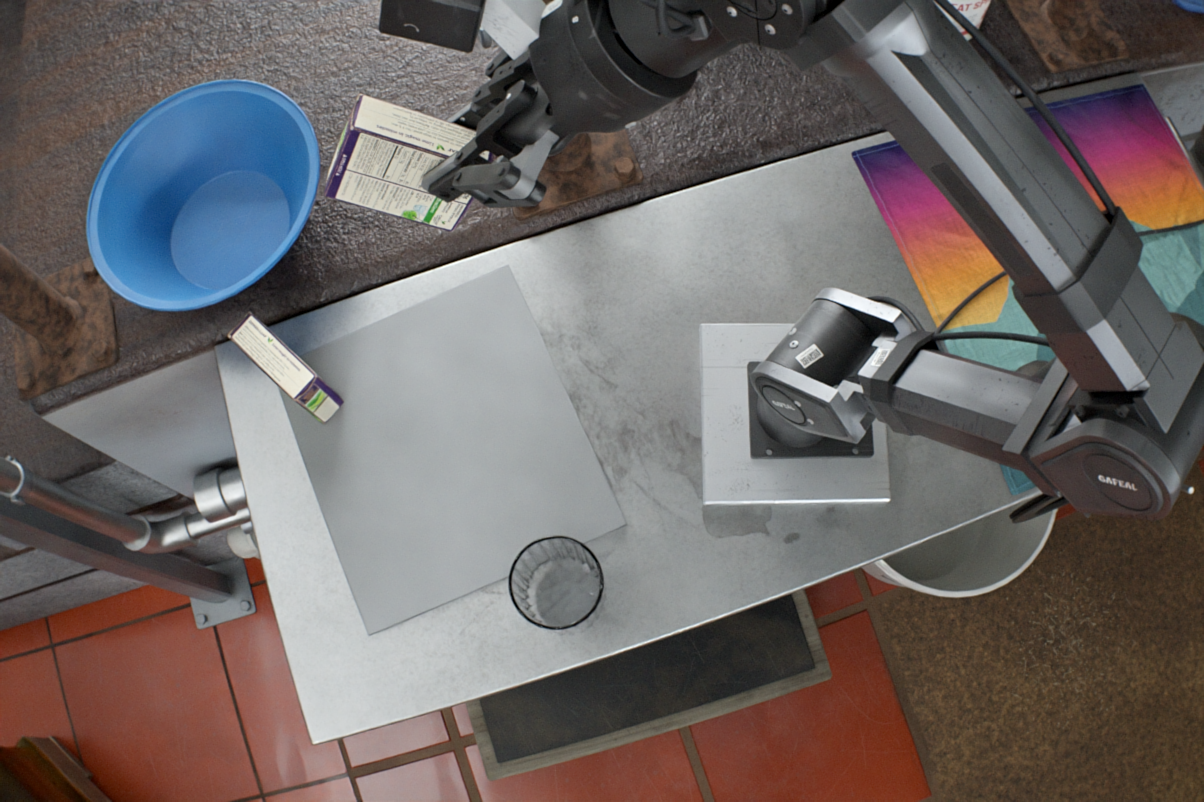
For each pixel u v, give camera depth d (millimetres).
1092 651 1453
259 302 858
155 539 1155
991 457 552
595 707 1241
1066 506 1524
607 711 1239
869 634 1481
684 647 1260
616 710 1239
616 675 1252
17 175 916
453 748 1457
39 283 781
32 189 909
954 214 866
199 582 1407
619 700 1243
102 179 812
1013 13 919
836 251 862
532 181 495
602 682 1250
